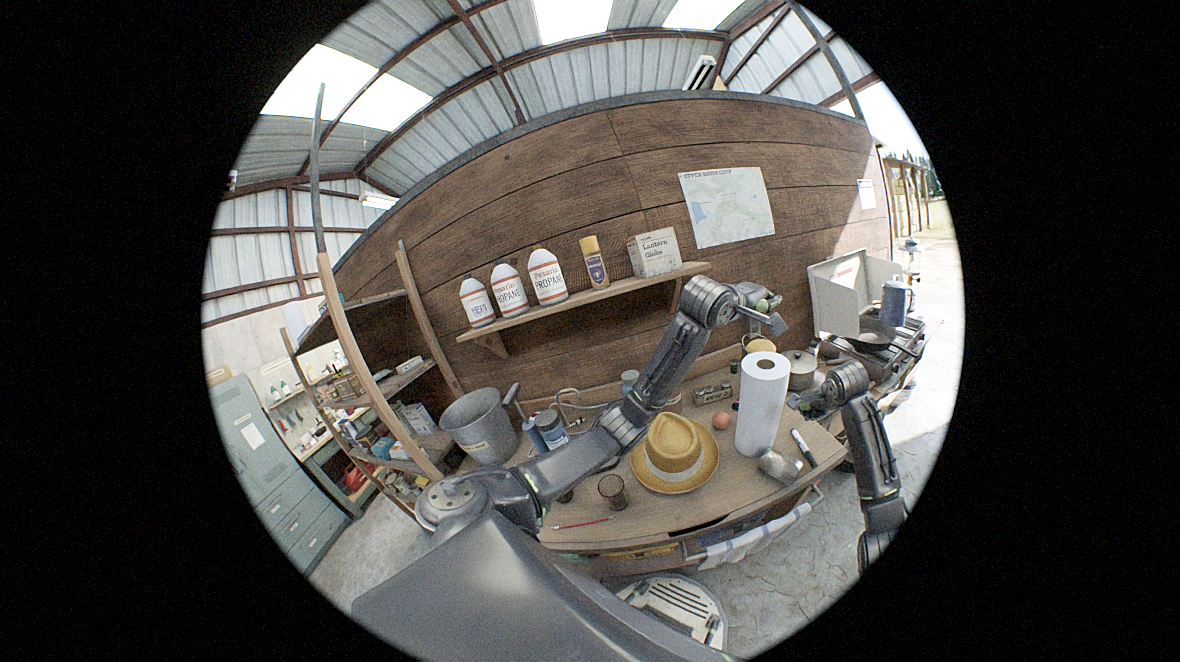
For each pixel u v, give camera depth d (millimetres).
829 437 284
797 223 605
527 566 71
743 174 581
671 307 697
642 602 349
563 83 2127
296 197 1023
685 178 614
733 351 760
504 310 633
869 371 334
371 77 686
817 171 509
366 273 781
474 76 1553
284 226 910
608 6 833
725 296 233
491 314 694
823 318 557
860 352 422
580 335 801
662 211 658
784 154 521
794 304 706
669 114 543
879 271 434
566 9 837
